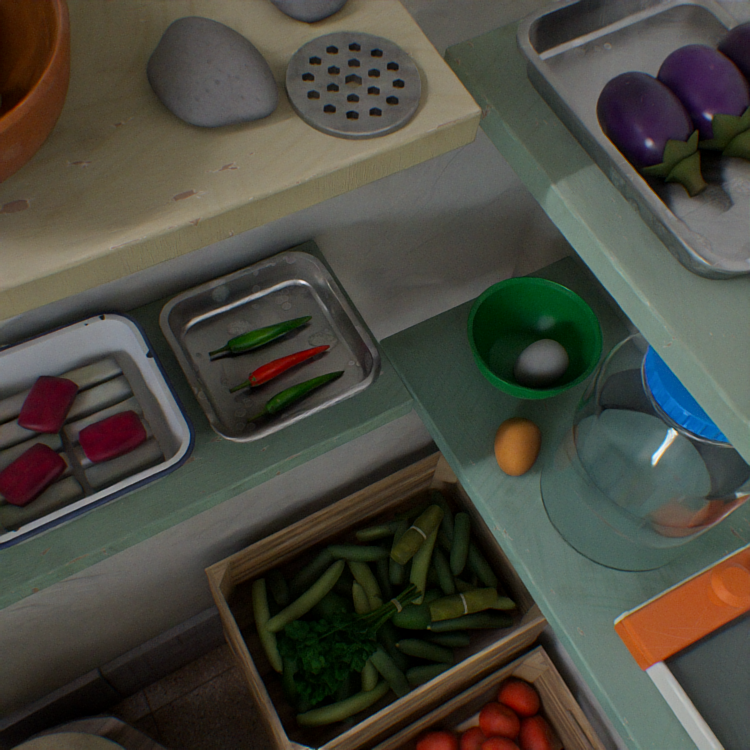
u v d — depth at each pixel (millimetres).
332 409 752
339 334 784
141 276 758
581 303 884
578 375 873
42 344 714
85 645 1444
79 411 715
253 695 1569
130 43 476
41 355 721
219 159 445
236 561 1365
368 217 856
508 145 583
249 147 450
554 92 554
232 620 1305
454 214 933
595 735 1441
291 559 1504
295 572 1518
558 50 608
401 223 895
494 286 886
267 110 448
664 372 627
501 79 596
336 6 488
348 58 476
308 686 1299
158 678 1762
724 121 540
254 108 446
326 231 840
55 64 376
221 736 1737
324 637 1345
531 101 589
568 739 1549
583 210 549
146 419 734
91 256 413
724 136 546
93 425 697
